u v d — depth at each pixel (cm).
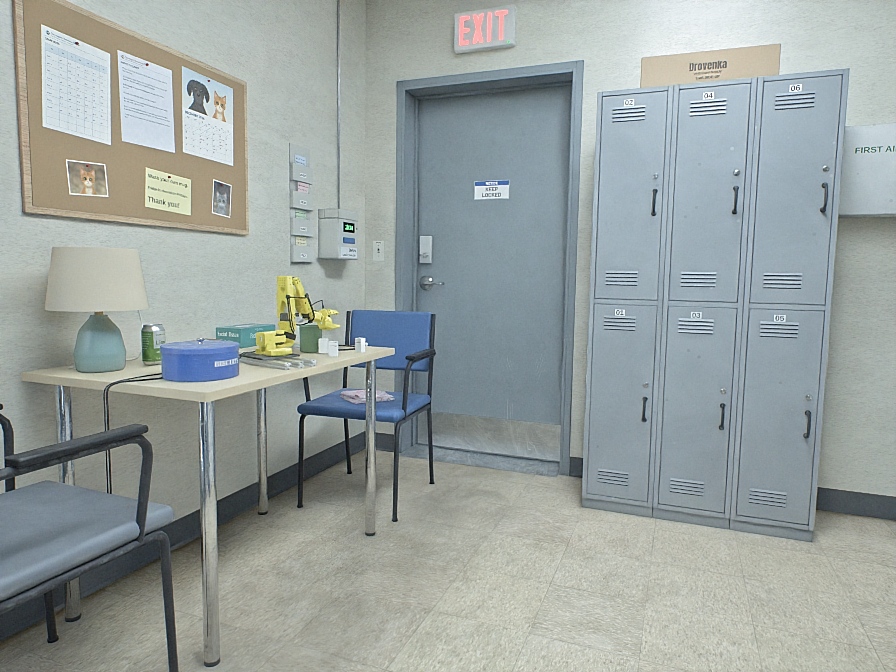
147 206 202.6
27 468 109.6
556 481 302.6
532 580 203.4
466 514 258.8
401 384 342.4
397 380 343.1
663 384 250.9
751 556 223.7
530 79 306.6
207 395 142.4
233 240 244.6
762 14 263.4
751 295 236.1
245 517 251.9
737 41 267.8
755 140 231.2
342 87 314.7
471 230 337.0
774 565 216.9
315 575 204.5
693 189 240.6
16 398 167.4
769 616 183.8
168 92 208.4
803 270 228.9
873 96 251.2
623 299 256.9
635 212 249.4
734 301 238.5
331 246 297.9
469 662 159.7
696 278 242.9
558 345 324.3
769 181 230.6
